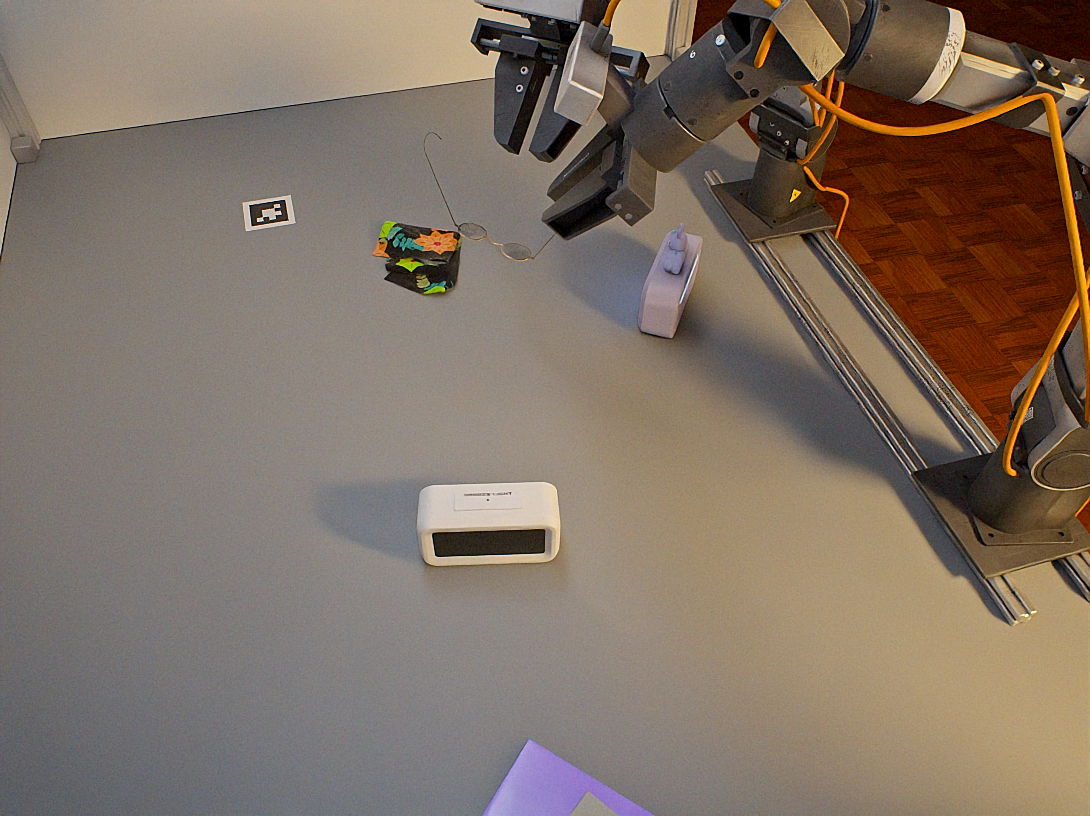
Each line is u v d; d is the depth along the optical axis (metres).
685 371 1.034
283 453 0.949
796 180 1.141
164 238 1.189
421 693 0.775
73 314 1.089
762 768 0.735
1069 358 0.729
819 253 1.180
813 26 0.512
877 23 0.525
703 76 0.564
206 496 0.911
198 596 0.835
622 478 0.931
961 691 0.780
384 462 0.942
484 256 1.169
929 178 2.857
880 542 0.882
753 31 0.529
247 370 1.029
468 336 1.070
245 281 1.132
